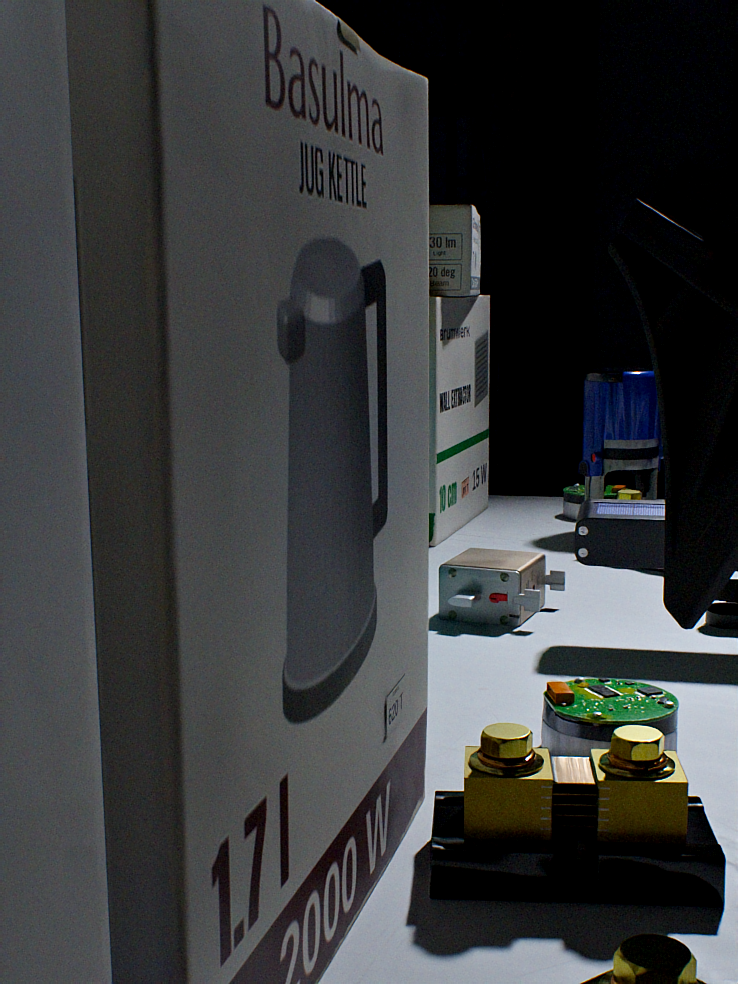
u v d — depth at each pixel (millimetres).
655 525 599
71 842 162
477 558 676
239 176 246
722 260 344
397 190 363
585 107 2263
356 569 333
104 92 210
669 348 362
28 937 148
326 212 298
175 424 222
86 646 166
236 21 242
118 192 213
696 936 340
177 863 231
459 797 396
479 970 324
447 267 851
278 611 276
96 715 170
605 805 362
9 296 140
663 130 2339
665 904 356
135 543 222
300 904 300
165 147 214
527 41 2263
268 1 258
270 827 277
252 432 257
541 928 345
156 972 235
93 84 211
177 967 234
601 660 591
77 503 162
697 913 352
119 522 222
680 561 346
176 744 228
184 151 221
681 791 360
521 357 2402
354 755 339
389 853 383
